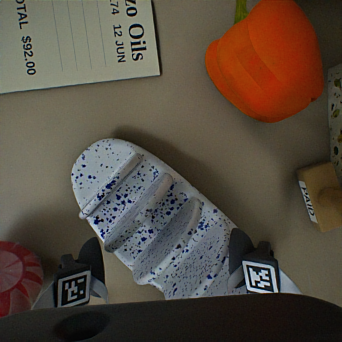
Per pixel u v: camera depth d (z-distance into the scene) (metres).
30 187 0.262
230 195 0.268
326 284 0.277
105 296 0.146
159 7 0.252
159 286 0.251
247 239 0.187
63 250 0.268
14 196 0.262
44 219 0.265
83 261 0.180
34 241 0.266
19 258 0.221
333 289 0.278
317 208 0.252
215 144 0.263
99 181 0.247
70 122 0.258
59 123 0.258
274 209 0.270
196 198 0.241
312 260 0.275
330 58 0.260
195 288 0.194
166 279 0.252
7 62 0.248
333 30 0.258
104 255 0.269
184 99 0.259
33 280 0.225
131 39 0.249
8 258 0.217
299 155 0.266
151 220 0.252
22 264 0.220
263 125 0.263
